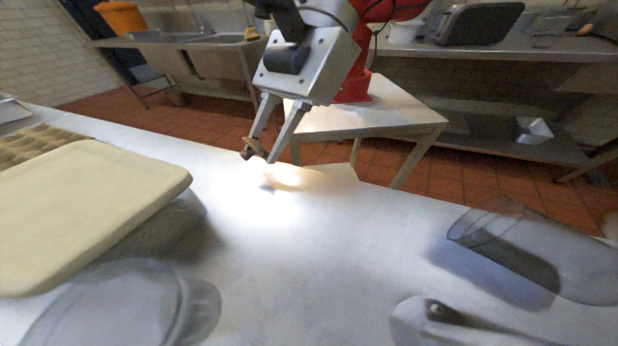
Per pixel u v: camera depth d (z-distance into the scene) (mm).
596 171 1298
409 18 399
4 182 213
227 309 189
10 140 441
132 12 1826
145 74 3421
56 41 2578
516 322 171
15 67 2386
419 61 1522
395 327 167
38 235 159
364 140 1764
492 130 1432
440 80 1572
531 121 1391
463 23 885
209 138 1928
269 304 191
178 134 2019
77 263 143
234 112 2348
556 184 1273
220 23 1847
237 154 380
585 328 166
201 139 1922
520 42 954
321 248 230
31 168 229
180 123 2204
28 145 408
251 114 2283
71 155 246
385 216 258
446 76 1535
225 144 1832
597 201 1161
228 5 1489
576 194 1206
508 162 1452
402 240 232
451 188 1293
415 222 249
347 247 230
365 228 247
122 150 242
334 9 200
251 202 288
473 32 908
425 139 504
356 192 292
